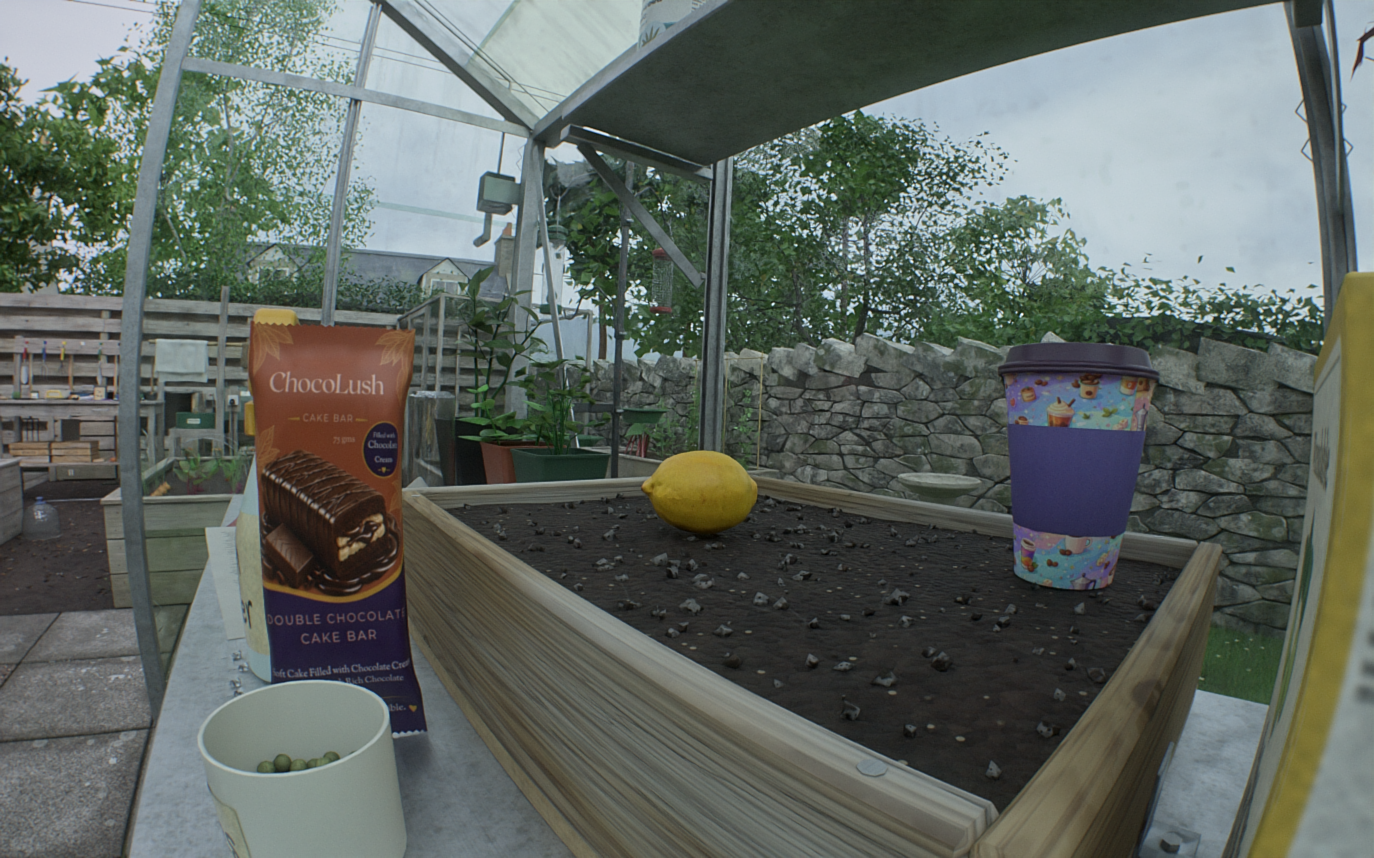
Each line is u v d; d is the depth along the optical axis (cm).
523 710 21.3
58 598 172.8
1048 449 26.2
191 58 68.3
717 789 12.6
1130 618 22.3
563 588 20.8
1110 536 25.7
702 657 19.3
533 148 114.4
